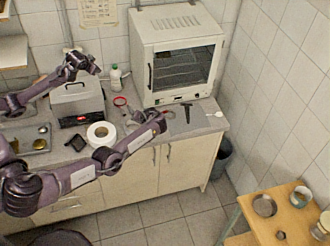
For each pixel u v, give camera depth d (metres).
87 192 1.896
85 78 1.626
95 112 1.625
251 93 1.930
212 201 2.390
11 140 1.581
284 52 1.539
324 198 1.458
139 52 1.556
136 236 2.178
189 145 1.831
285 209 1.474
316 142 1.438
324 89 1.324
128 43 1.827
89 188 1.867
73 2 1.540
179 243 2.159
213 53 1.588
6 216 1.827
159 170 1.956
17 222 1.922
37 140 1.574
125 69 1.973
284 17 1.488
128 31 1.764
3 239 1.166
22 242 2.112
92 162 0.960
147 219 2.266
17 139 1.587
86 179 0.942
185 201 2.379
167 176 2.051
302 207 1.472
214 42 1.524
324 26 1.258
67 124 1.608
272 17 1.578
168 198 2.389
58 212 1.981
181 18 1.594
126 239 2.160
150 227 2.226
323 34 1.271
